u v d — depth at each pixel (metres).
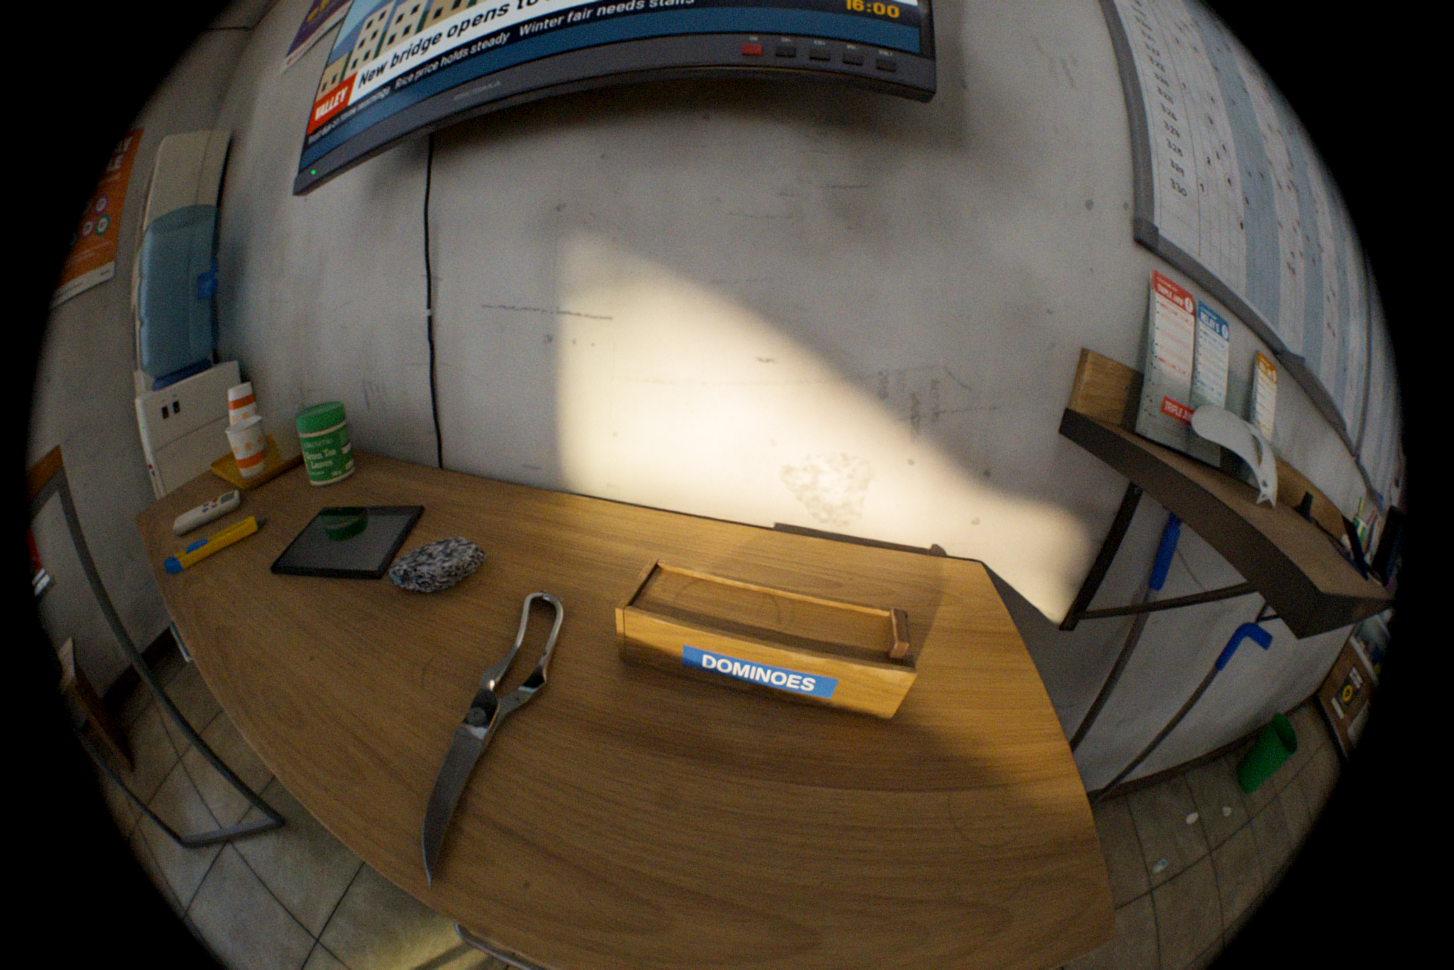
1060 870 0.119
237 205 0.403
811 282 0.372
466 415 0.503
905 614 0.278
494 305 0.435
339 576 0.293
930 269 0.343
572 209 0.376
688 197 0.356
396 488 0.462
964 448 0.406
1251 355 0.235
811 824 0.180
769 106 0.301
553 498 0.488
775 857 0.162
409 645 0.253
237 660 0.170
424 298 0.445
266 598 0.238
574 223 0.383
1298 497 0.238
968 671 0.286
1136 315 0.294
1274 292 0.162
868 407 0.411
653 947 0.111
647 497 0.501
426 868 0.114
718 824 0.179
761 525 0.488
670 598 0.283
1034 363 0.353
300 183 0.260
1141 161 0.198
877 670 0.231
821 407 0.421
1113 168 0.230
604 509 0.477
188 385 0.388
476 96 0.218
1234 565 0.122
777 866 0.157
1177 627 0.423
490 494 0.479
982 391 0.379
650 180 0.353
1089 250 0.285
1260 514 0.138
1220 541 0.138
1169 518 0.363
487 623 0.292
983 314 0.348
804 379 0.413
